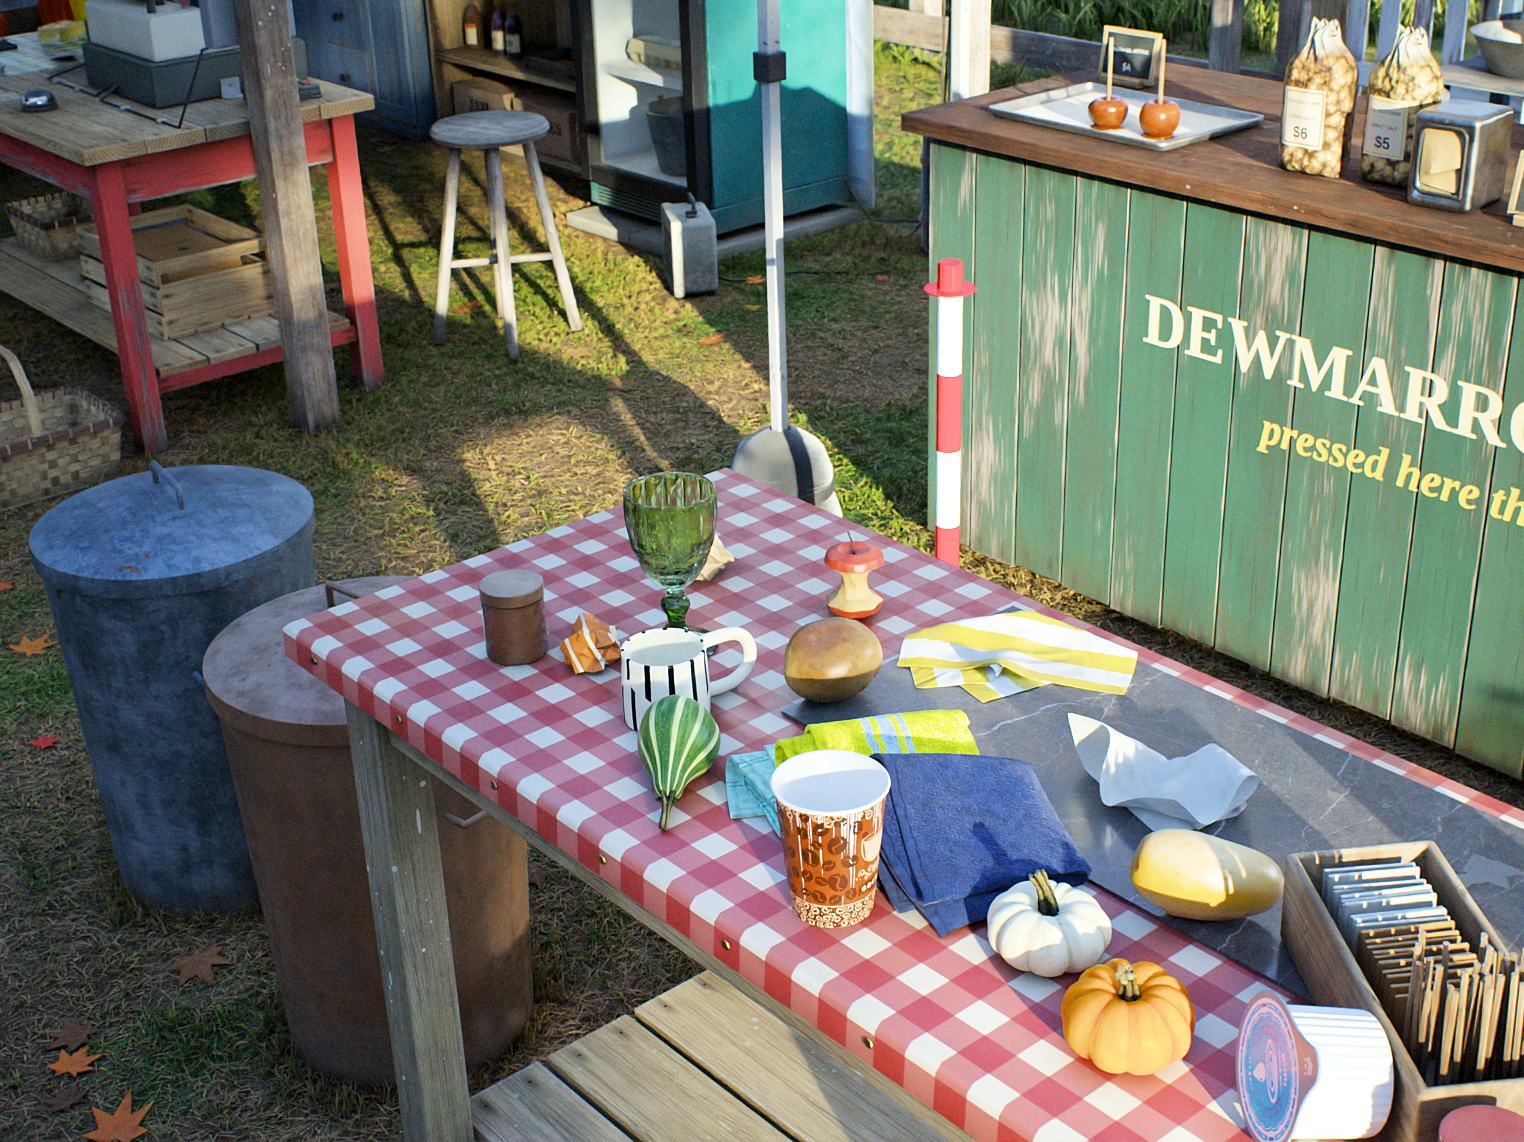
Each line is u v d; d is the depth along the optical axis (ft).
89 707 9.892
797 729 5.950
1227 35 23.145
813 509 7.382
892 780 5.214
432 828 6.955
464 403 16.726
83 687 9.844
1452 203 10.262
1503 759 10.892
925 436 15.800
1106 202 11.841
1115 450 12.393
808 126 20.604
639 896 5.379
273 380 17.342
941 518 11.152
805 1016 4.919
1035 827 5.202
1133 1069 4.460
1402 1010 4.382
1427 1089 4.076
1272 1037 4.248
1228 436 11.678
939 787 5.242
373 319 16.982
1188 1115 4.392
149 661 9.563
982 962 4.908
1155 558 12.411
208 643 9.576
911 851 5.113
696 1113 7.621
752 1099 7.685
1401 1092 4.169
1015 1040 4.639
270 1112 8.885
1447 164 10.206
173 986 9.771
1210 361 11.606
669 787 5.521
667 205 19.361
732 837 5.442
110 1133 8.828
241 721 8.184
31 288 17.981
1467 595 10.749
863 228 20.872
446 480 15.254
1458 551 10.708
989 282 12.785
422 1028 7.220
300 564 9.871
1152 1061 4.438
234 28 15.046
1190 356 11.709
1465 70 17.079
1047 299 12.443
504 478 15.244
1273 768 5.642
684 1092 7.731
